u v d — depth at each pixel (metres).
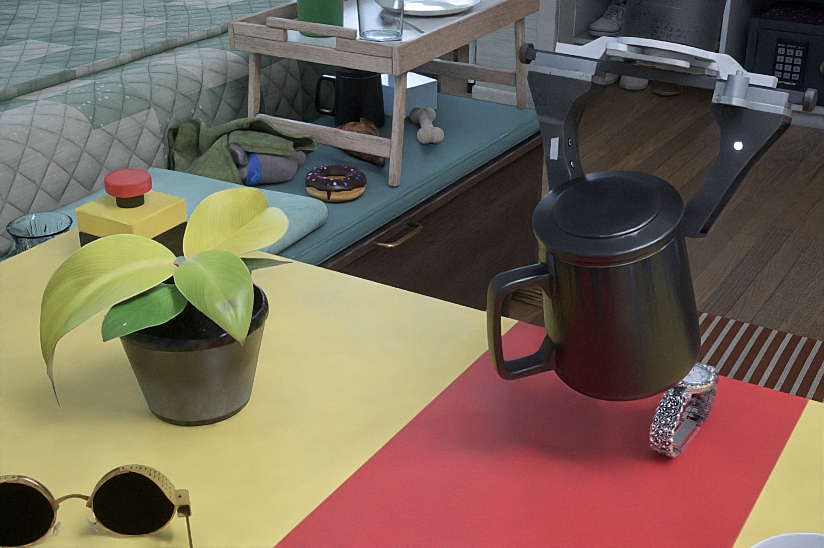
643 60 0.644
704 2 0.628
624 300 0.626
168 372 0.726
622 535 0.654
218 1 2.470
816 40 3.433
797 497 0.686
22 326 0.887
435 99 2.176
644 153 3.334
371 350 0.851
